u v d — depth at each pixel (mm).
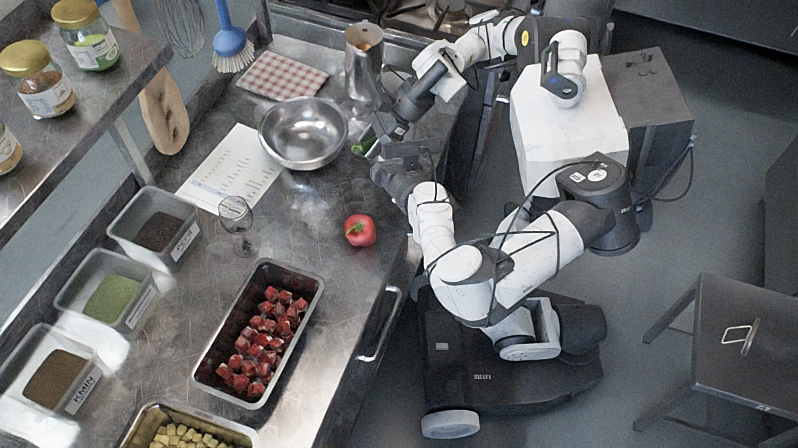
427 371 2001
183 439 1175
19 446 1156
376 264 1439
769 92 3110
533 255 922
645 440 2071
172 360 1286
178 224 1419
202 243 1457
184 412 1129
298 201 1539
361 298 1386
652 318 2341
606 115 1050
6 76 989
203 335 1321
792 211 2240
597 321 1937
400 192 1213
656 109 1041
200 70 3069
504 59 1459
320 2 1912
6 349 1239
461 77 1310
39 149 901
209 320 1342
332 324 1346
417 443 2043
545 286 2408
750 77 3173
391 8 1923
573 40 1009
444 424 1893
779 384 1660
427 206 1098
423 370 2078
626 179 938
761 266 2494
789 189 2323
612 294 2397
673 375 2210
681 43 3316
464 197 2436
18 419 1204
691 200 2683
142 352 1294
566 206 960
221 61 1604
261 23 1817
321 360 1297
